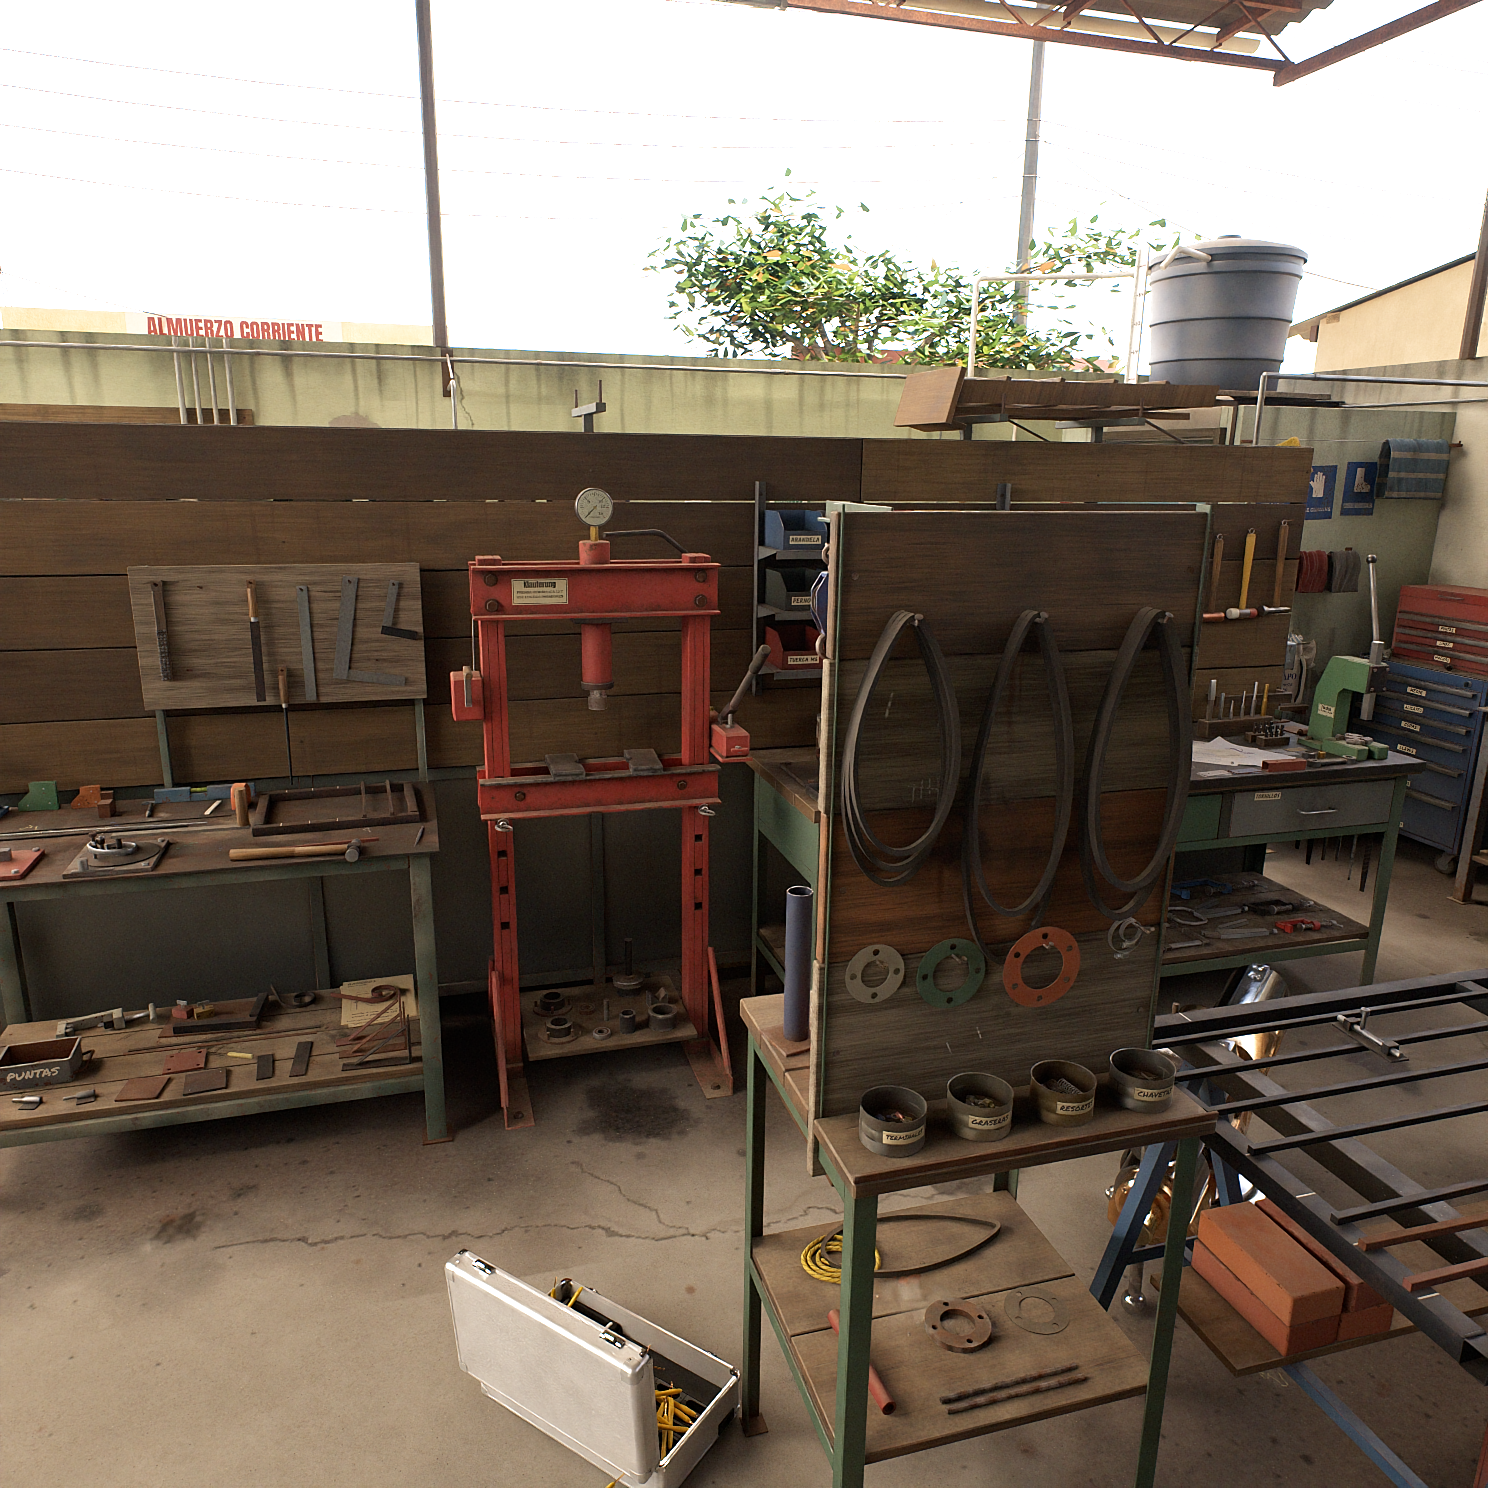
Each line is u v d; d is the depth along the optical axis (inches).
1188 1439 83.91
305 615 124.01
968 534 56.68
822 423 238.28
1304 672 202.90
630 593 120.79
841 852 59.15
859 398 239.23
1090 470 149.83
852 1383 61.41
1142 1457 69.70
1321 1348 76.89
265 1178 112.73
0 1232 104.42
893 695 57.73
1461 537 213.12
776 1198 110.73
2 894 101.34
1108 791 63.39
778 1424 84.73
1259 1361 75.62
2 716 120.17
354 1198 109.88
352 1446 82.36
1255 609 161.44
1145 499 153.31
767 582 139.06
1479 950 170.24
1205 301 226.35
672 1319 94.95
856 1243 59.07
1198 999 153.34
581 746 139.28
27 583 117.74
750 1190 78.57
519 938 144.46
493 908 125.71
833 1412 66.05
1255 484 157.73
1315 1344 76.61
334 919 137.00
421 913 112.63
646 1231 105.74
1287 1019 86.18
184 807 122.92
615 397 224.86
